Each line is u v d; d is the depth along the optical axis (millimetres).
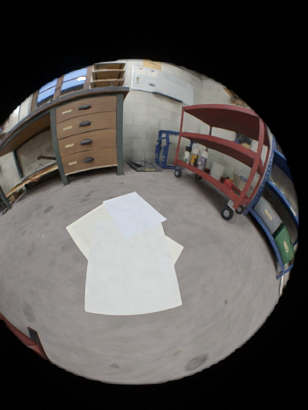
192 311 162
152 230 380
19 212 454
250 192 536
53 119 216
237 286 168
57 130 318
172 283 238
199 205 532
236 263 244
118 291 222
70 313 147
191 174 1074
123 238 350
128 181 709
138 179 745
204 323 116
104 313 170
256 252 245
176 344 84
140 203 504
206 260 282
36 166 744
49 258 261
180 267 274
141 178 765
